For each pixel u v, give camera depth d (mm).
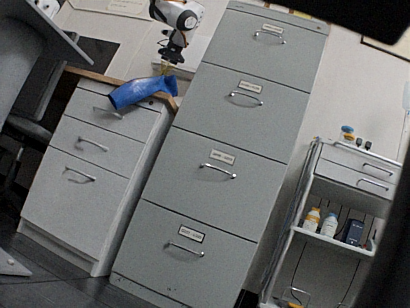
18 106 1337
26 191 2072
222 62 1397
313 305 1671
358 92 1932
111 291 1130
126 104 1275
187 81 2104
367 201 1431
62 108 2108
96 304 919
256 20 1430
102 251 1230
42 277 919
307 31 1383
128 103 1276
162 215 1271
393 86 1908
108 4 2384
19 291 721
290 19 1409
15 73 805
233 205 1244
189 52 2090
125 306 1026
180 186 1289
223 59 1400
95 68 2005
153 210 1280
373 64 1963
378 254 101
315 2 125
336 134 1889
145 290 1211
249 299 1724
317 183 1482
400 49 1955
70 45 855
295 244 1772
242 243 1204
